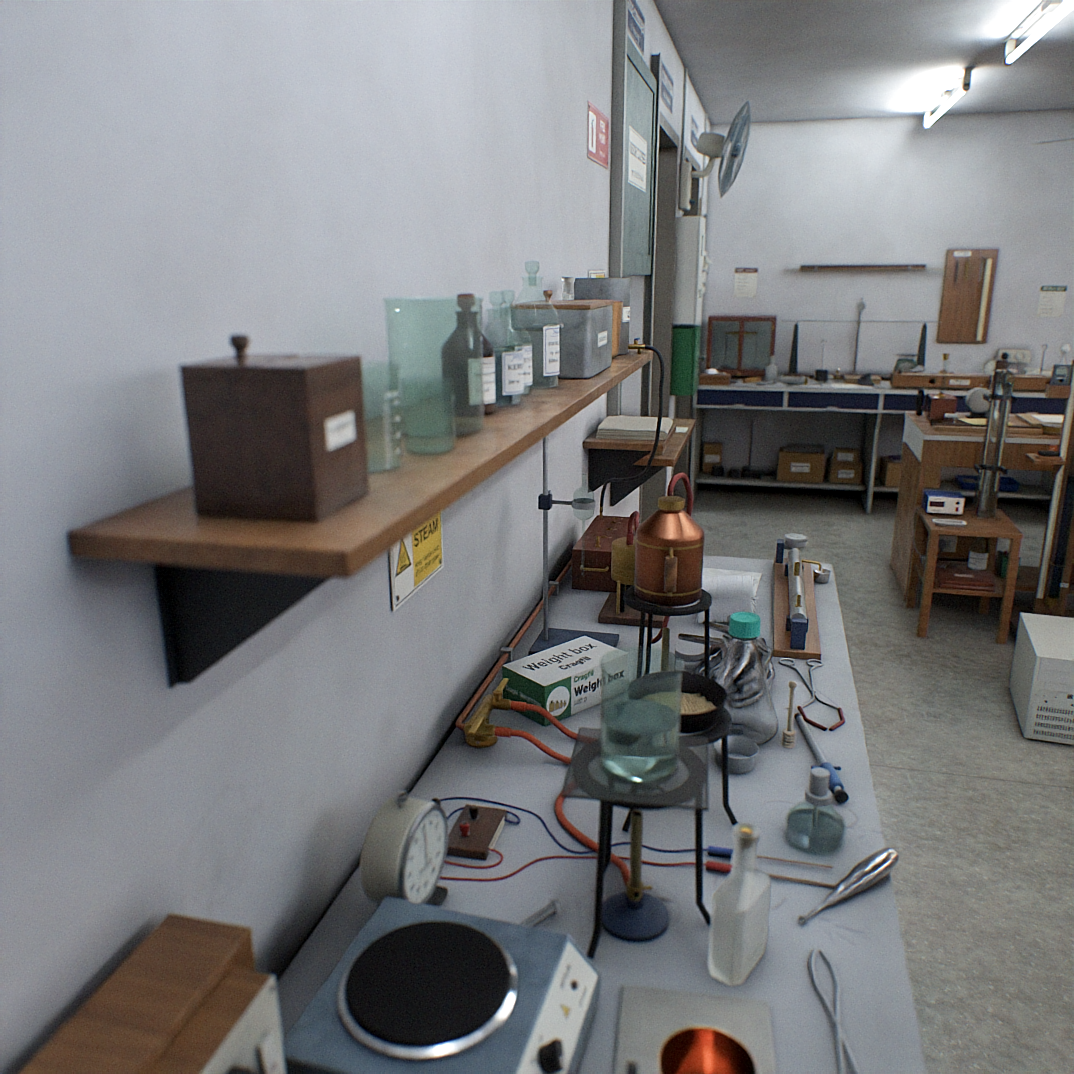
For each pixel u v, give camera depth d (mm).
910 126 5694
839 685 1659
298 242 945
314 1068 778
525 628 1867
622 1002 936
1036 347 5865
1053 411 5375
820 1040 896
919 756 2935
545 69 1855
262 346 891
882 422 6222
